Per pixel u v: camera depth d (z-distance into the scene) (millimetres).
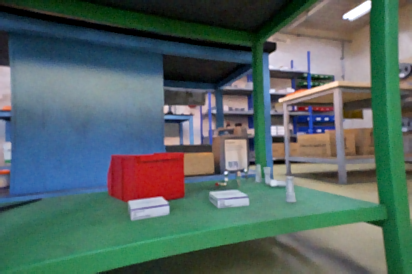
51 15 929
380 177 587
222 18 960
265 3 877
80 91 1013
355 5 4100
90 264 354
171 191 657
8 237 443
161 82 1135
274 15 957
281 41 4559
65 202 694
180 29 961
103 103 1041
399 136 574
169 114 3032
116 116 1056
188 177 1187
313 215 503
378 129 588
